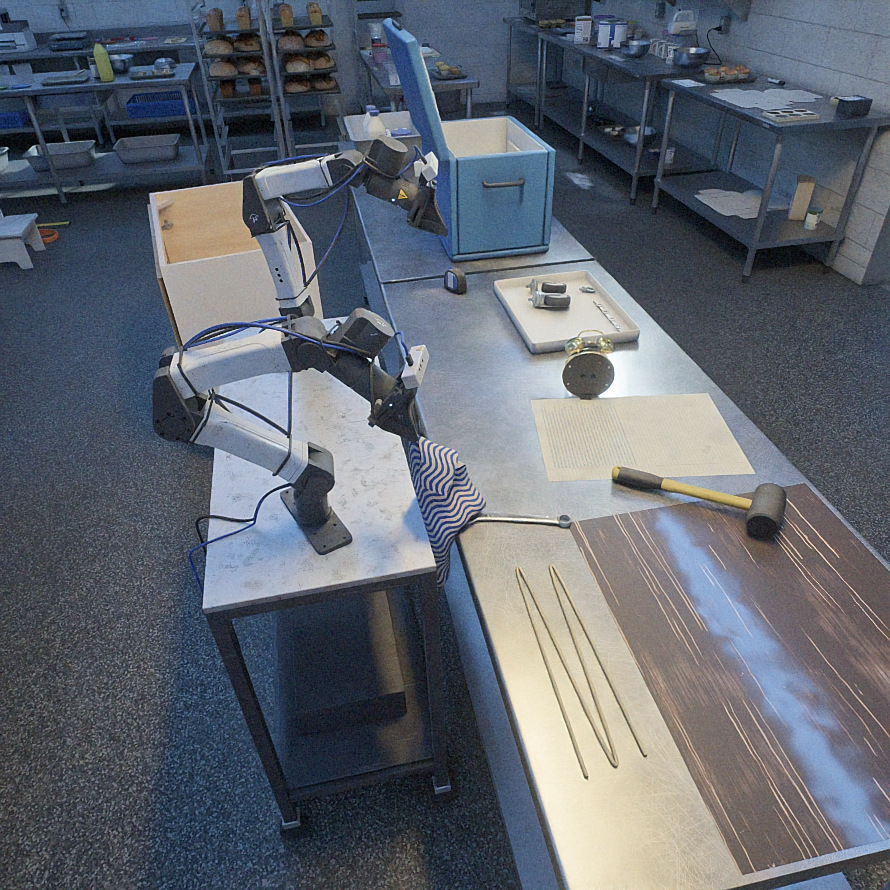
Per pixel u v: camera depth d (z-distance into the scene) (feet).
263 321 3.610
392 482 4.593
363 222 8.574
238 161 21.652
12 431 10.316
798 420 9.894
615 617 3.667
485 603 3.773
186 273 7.910
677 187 15.731
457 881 5.317
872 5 12.090
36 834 5.696
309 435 5.044
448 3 24.910
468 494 4.222
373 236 8.185
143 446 9.910
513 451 4.830
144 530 8.528
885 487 8.710
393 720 5.622
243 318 8.464
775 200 14.776
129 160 18.763
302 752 5.430
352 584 3.941
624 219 16.513
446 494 3.990
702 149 17.889
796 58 14.092
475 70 26.410
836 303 12.722
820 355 11.287
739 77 14.647
